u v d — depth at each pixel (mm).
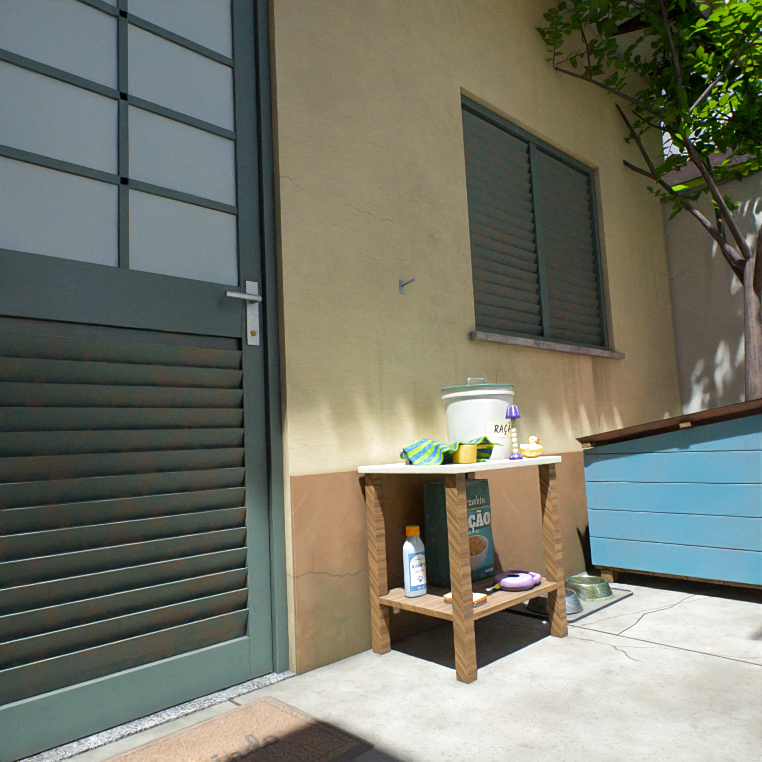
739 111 3737
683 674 1523
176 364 1574
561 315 2948
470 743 1229
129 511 1448
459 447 1675
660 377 3555
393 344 2045
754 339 3001
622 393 3191
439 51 2401
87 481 1381
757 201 3457
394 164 2145
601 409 3012
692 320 3699
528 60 2881
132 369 1481
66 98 1452
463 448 1671
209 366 1638
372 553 1809
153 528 1480
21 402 1319
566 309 2998
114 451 1445
